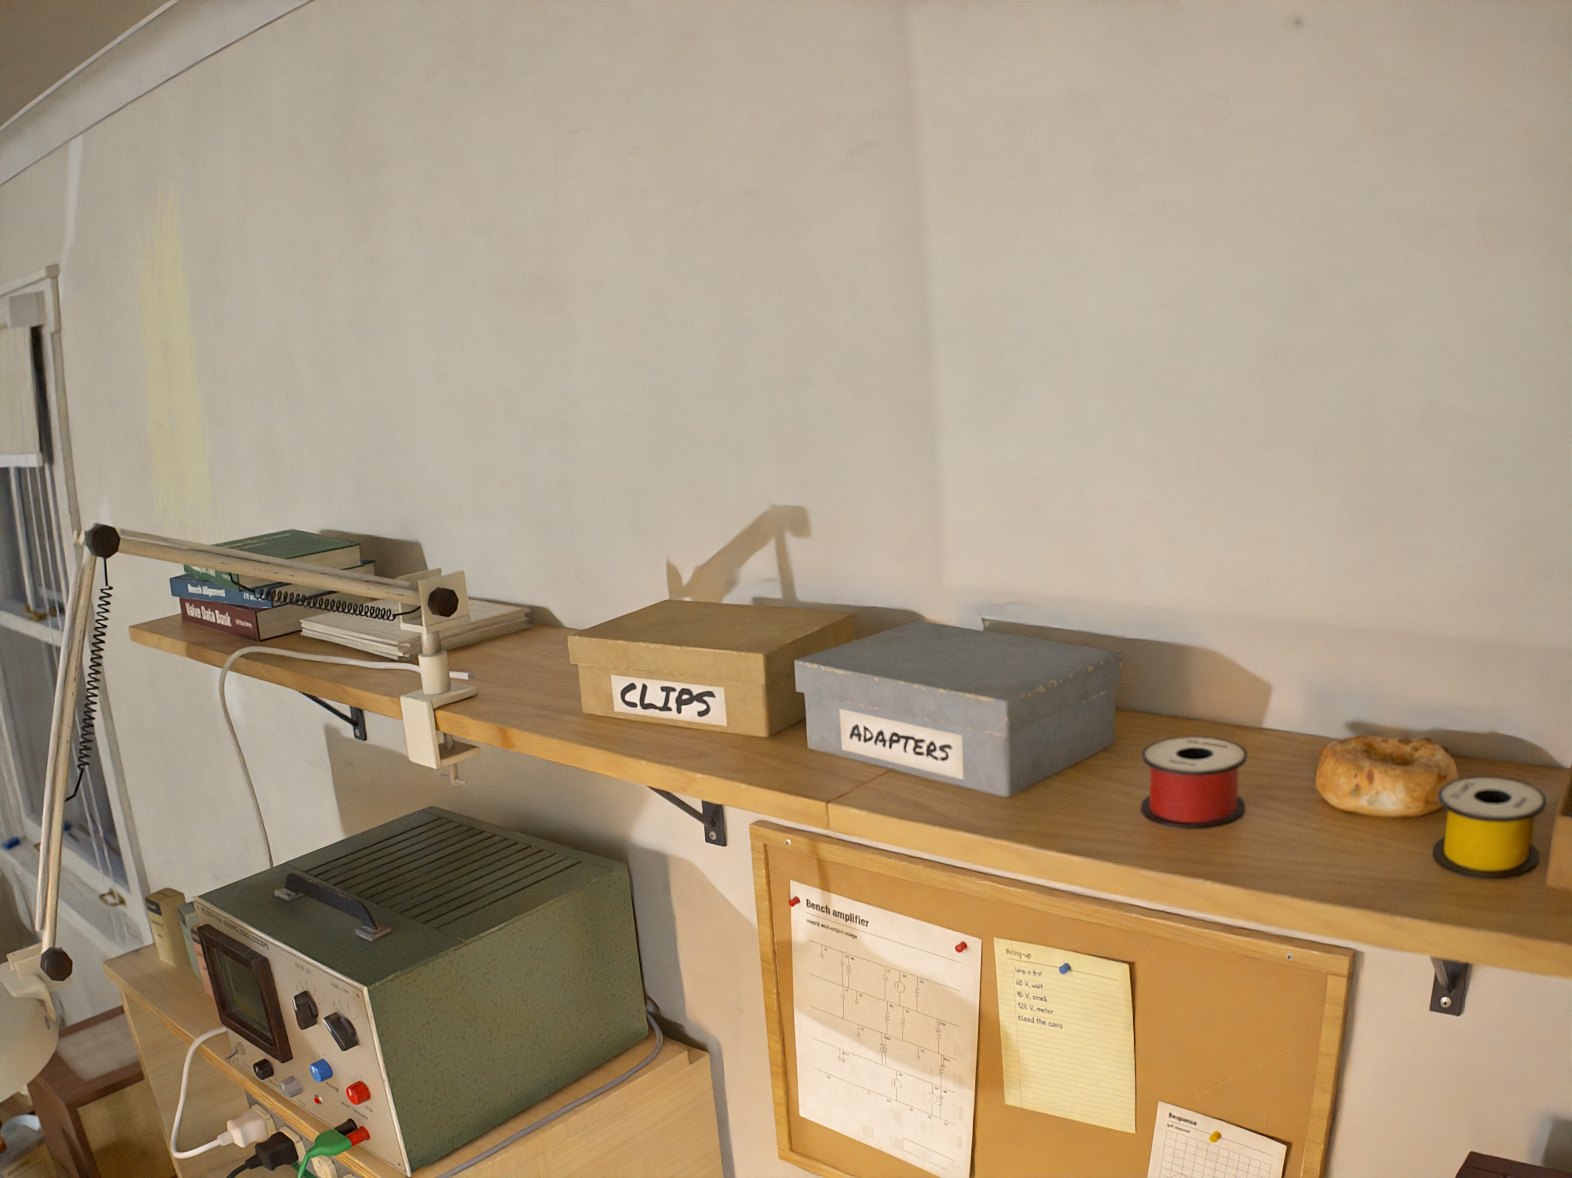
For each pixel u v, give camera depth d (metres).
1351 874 0.650
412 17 1.314
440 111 1.311
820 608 1.124
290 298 1.567
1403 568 0.802
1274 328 0.825
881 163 0.991
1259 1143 0.932
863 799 0.824
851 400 1.059
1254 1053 0.927
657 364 1.185
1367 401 0.795
